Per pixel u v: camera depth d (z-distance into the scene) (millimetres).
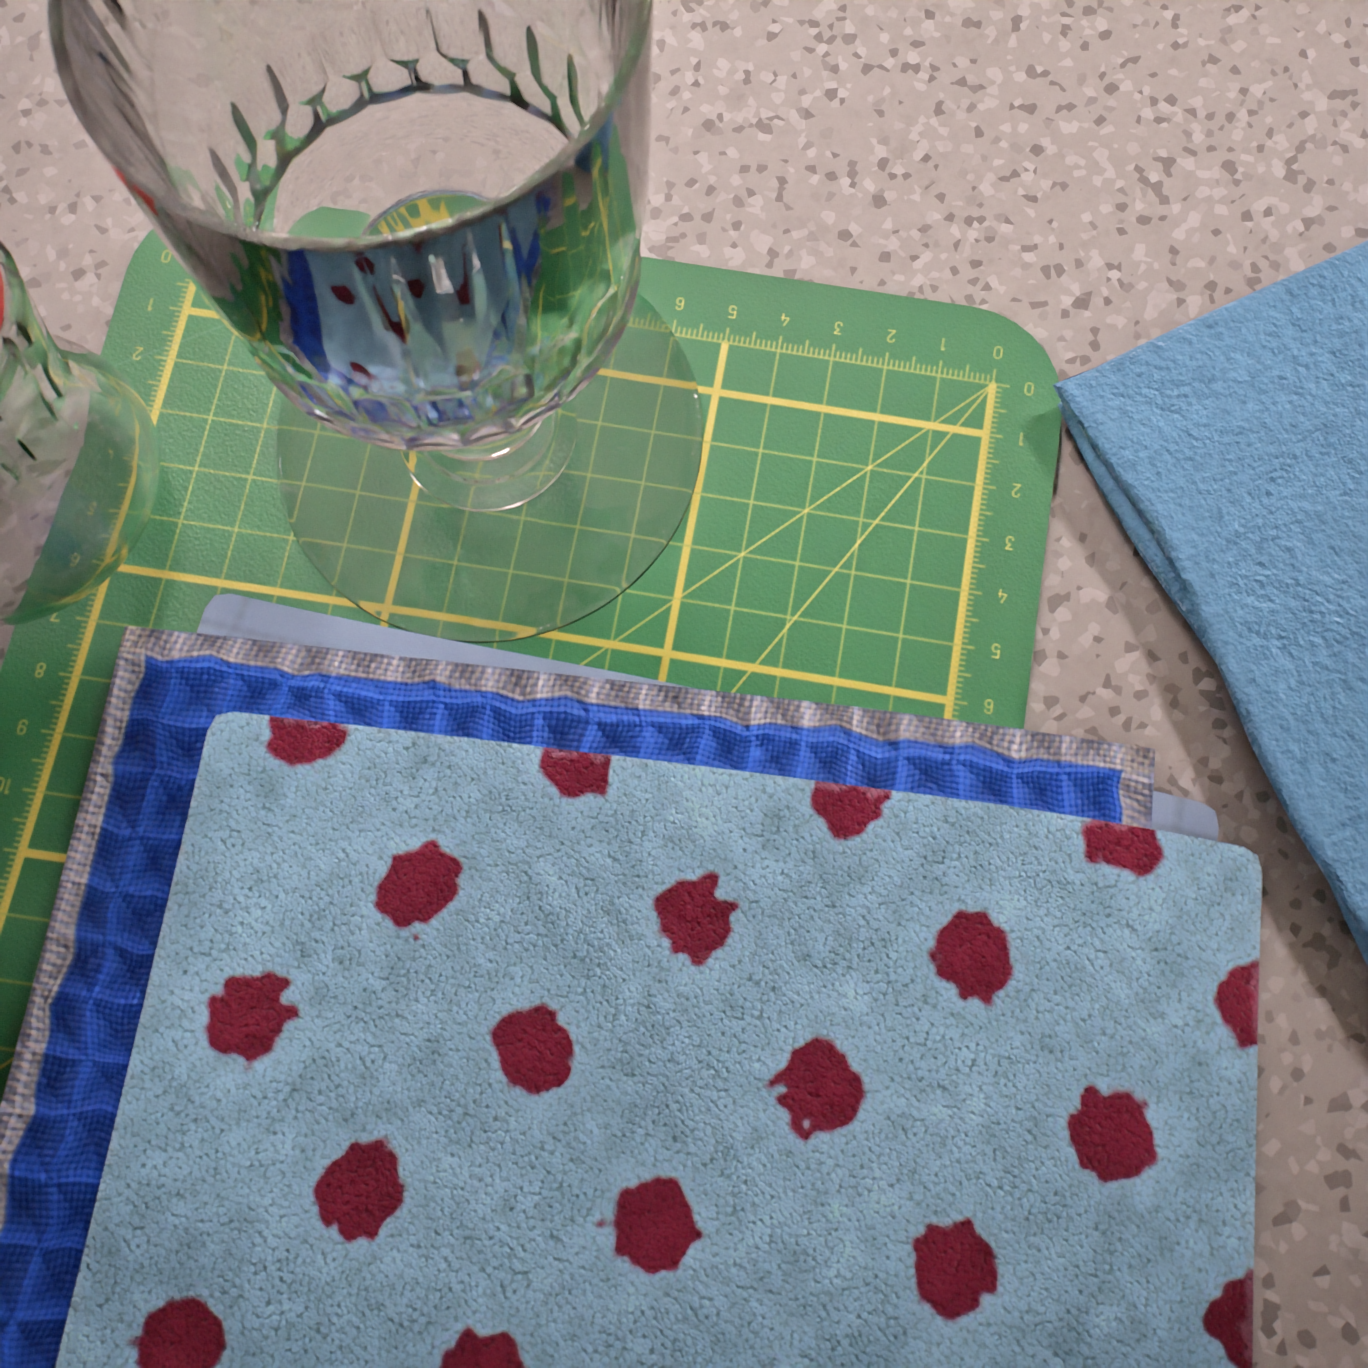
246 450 443
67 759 421
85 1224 386
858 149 470
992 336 452
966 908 402
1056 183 467
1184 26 481
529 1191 385
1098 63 478
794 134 472
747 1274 381
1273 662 417
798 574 433
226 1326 378
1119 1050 395
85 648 428
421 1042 394
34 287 459
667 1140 388
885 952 399
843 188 467
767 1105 390
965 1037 394
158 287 456
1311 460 431
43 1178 389
